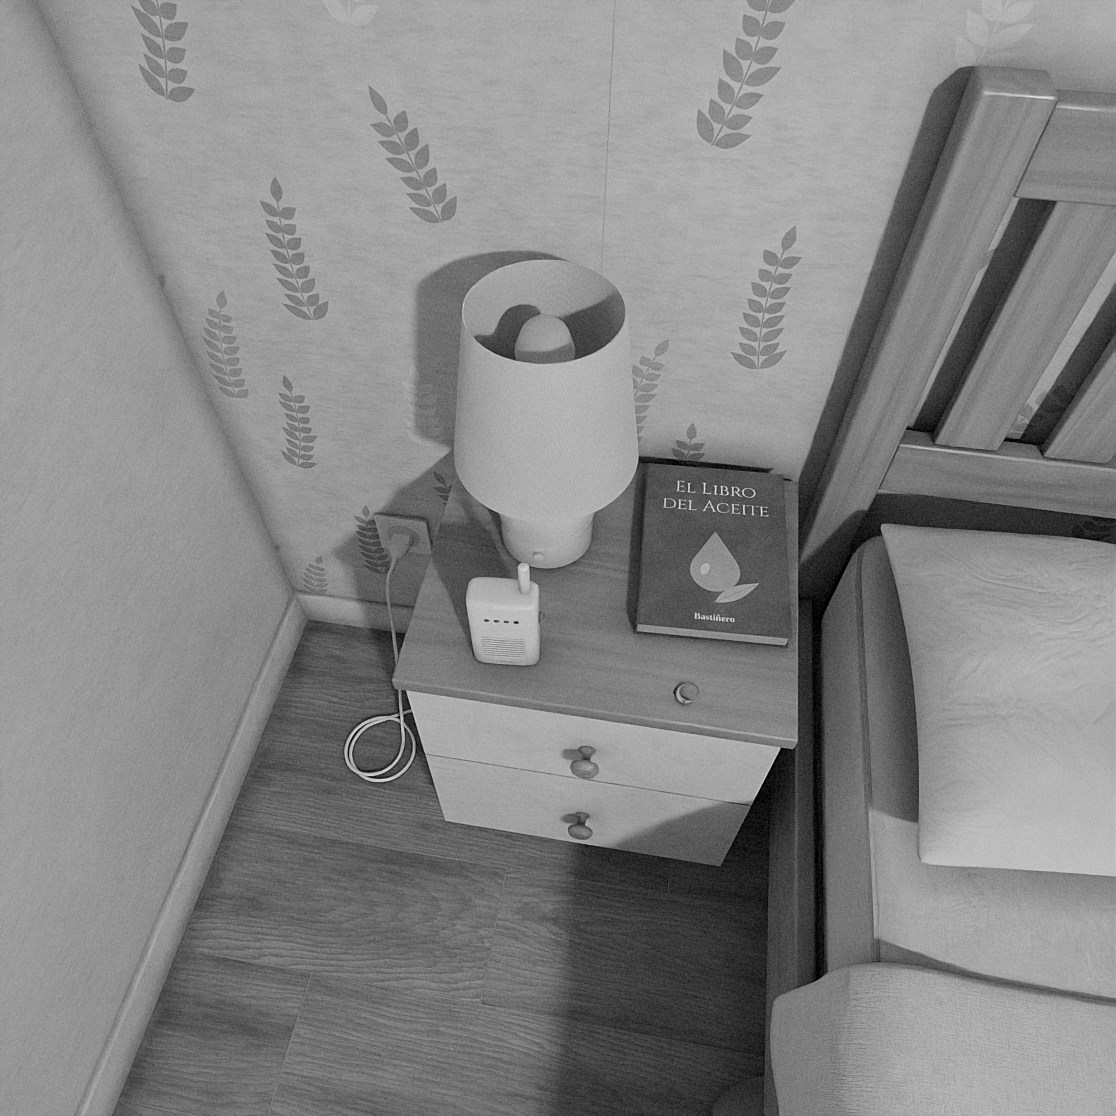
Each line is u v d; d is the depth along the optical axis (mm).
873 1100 705
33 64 789
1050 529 1114
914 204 801
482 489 874
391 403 1129
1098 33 668
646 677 935
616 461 859
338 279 981
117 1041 1142
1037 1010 742
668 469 1084
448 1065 1188
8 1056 942
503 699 926
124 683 1068
